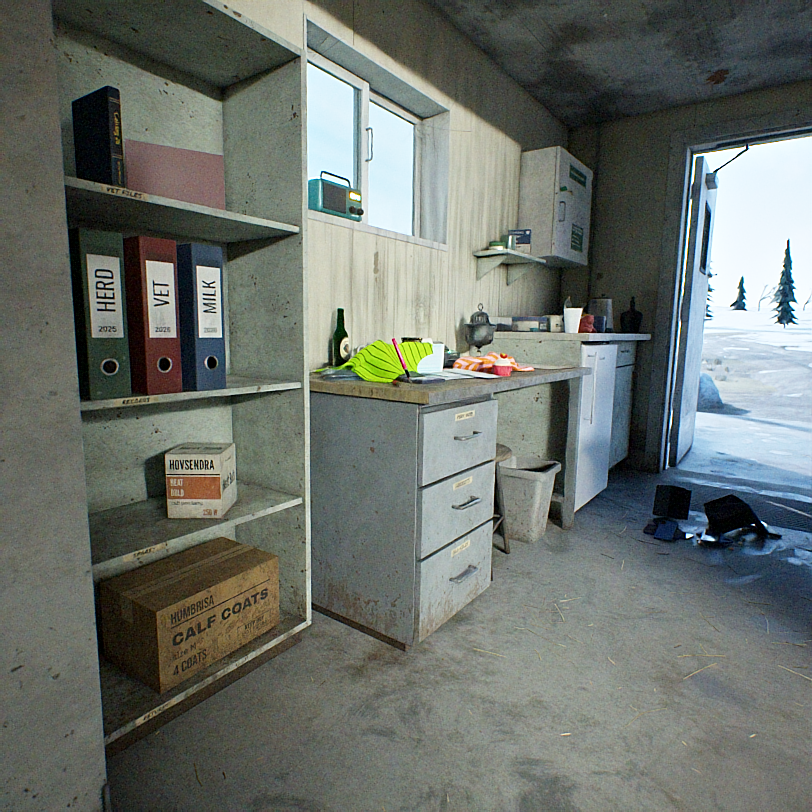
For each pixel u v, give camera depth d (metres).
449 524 1.514
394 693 1.331
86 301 0.987
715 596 1.852
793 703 1.320
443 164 2.458
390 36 2.044
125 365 1.054
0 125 0.656
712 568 2.074
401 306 2.267
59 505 0.752
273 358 1.478
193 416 1.517
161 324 1.100
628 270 3.445
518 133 2.981
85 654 0.801
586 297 3.621
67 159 1.200
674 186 3.226
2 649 0.713
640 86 2.932
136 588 1.272
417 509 1.399
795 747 1.179
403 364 1.463
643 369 3.455
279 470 1.514
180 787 1.050
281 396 1.475
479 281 2.788
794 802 1.040
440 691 1.341
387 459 1.440
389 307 2.202
